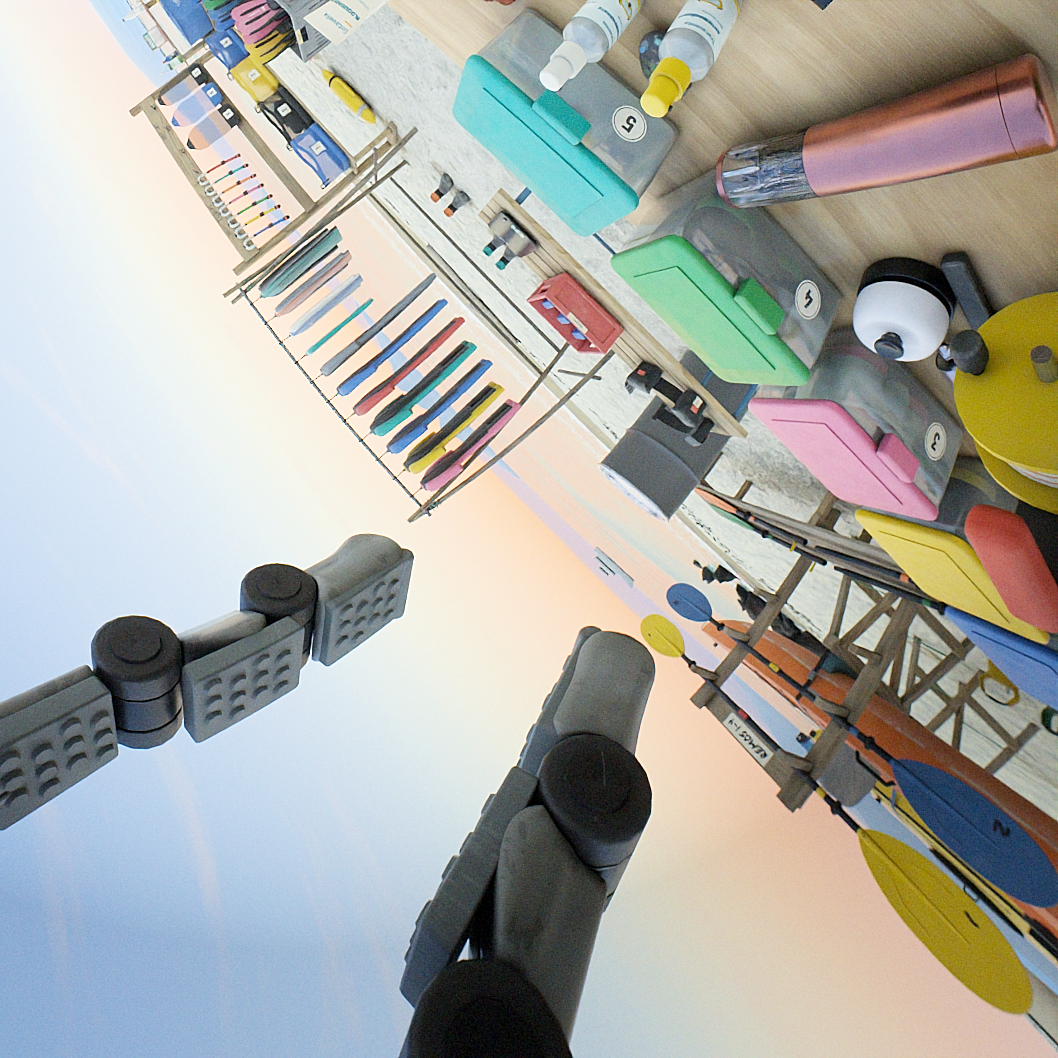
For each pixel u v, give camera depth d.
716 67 0.283
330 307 2.981
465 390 2.392
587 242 2.062
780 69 0.233
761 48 0.241
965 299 0.122
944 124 0.113
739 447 1.643
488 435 2.232
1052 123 0.060
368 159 3.662
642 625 1.310
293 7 1.995
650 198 0.428
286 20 2.193
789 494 1.330
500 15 0.484
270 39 2.279
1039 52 0.073
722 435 1.283
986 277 0.112
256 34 2.191
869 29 0.164
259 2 2.168
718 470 1.991
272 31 2.177
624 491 1.518
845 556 0.648
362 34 2.922
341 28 0.514
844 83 0.191
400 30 2.452
